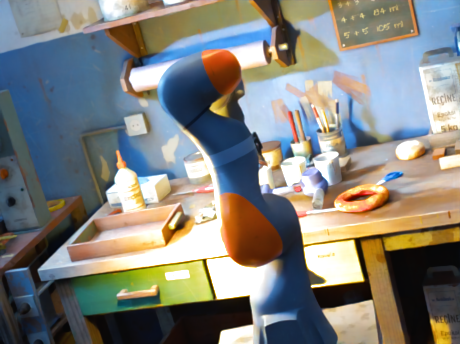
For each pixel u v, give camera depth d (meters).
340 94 3.648
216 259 3.118
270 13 3.544
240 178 2.412
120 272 3.241
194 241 3.163
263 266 2.554
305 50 3.627
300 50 3.632
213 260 3.123
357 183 3.267
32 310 3.460
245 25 3.659
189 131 2.423
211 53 2.396
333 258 2.999
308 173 3.216
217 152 2.414
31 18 3.899
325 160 3.375
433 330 3.221
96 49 3.870
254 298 2.528
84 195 4.126
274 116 3.754
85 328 3.376
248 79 3.731
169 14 3.730
